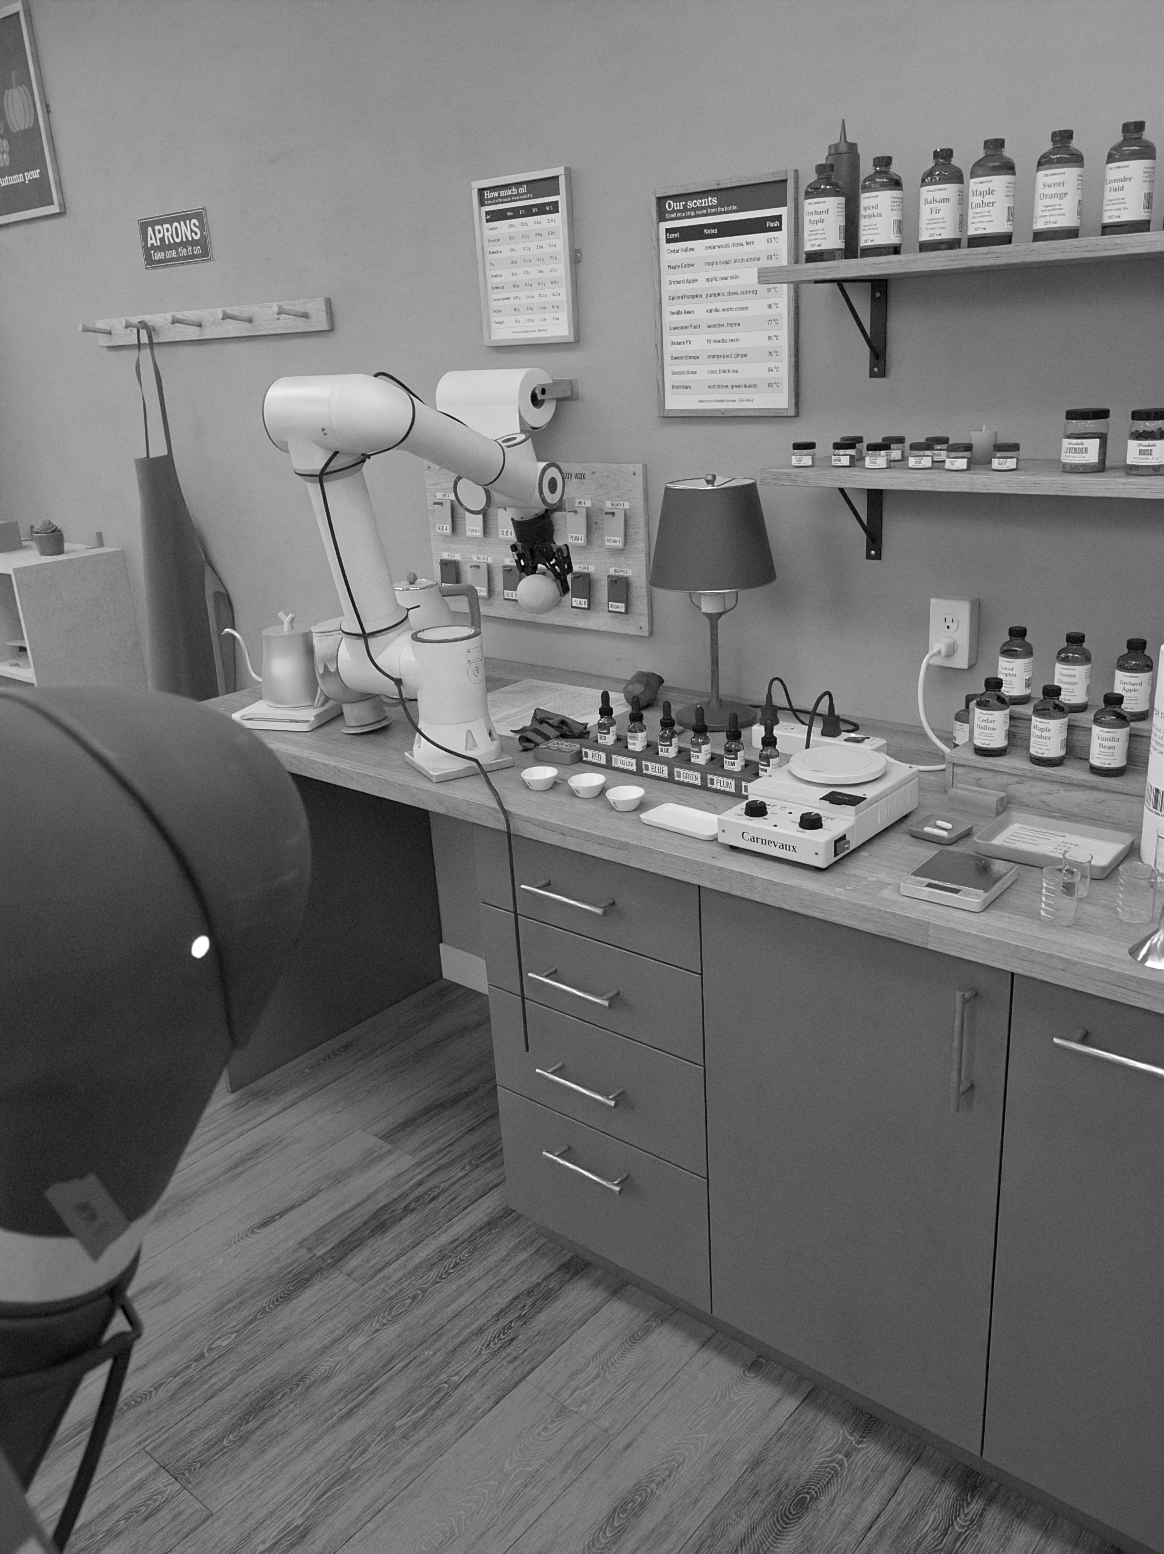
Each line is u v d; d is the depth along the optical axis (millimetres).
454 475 2751
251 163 2901
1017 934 1455
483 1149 2616
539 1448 1904
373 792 2140
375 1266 2301
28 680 3661
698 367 2283
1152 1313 1486
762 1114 1802
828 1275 1811
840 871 1649
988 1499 1781
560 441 2553
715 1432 1914
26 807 286
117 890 304
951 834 1738
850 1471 1836
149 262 3255
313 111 2726
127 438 3570
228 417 3239
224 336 3123
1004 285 1905
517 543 2464
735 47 2068
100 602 3739
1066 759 1831
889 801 1741
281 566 3280
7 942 273
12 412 3945
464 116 2467
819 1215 1788
